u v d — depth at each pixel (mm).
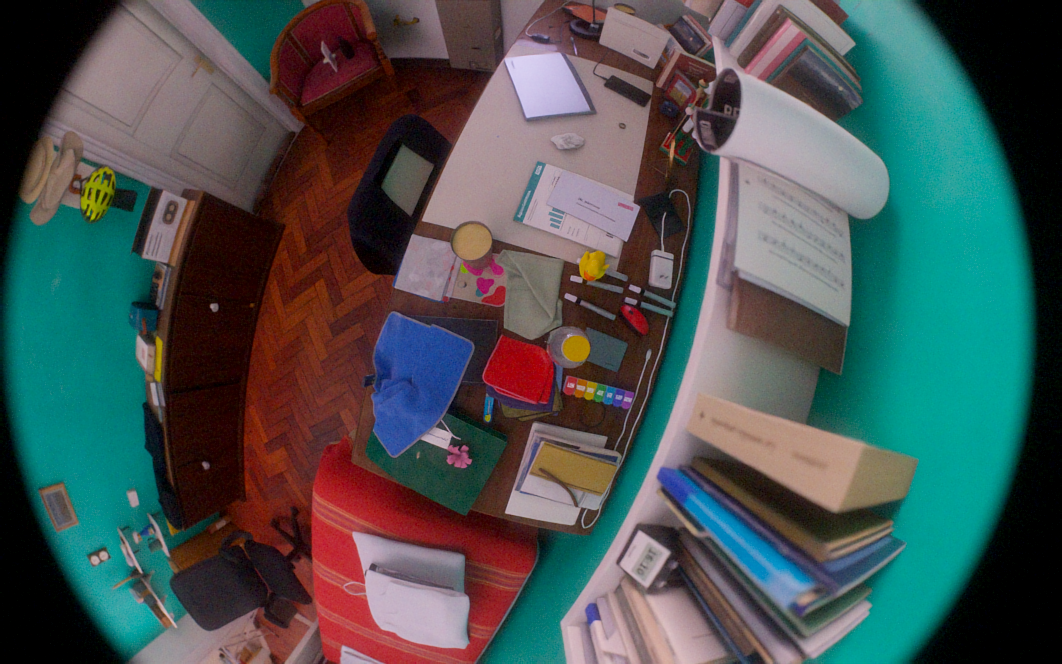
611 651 168
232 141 1053
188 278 862
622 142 753
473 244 613
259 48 742
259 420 1463
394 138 682
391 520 922
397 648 893
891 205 146
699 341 277
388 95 1508
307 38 875
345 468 1042
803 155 164
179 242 780
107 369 478
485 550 923
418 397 695
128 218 490
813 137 147
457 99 1505
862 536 74
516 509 721
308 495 1453
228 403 1302
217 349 1167
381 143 693
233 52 594
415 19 1063
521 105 742
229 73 702
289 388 1468
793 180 200
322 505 913
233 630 760
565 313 745
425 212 748
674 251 749
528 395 700
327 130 1503
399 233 836
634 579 231
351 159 1497
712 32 274
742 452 177
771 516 136
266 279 1466
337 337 1474
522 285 734
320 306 1478
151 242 620
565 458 655
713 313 270
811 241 225
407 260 737
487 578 908
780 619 84
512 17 1022
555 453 655
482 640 892
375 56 1070
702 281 677
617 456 683
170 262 778
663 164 755
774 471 138
